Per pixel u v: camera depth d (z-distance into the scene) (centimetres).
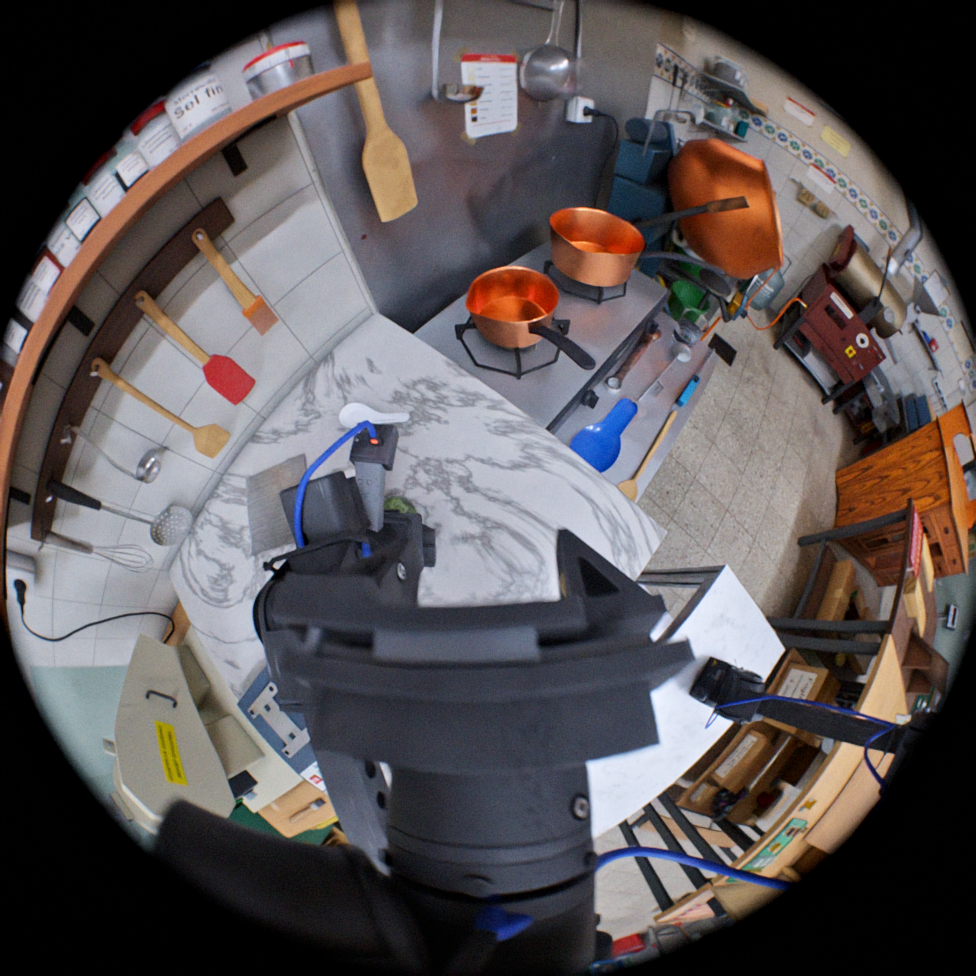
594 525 43.6
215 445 39.1
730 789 57.1
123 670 31.2
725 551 123.2
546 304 56.0
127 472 24.1
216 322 30.3
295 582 8.2
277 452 48.8
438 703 5.9
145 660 25.1
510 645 6.8
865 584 103.0
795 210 80.0
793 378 149.1
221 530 45.4
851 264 56.2
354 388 51.3
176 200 11.3
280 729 31.9
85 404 14.2
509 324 48.7
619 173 57.8
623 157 51.4
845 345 96.1
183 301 23.0
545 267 64.9
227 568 43.4
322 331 49.8
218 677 41.5
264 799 32.0
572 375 58.6
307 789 36.9
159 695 21.7
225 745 30.0
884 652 27.1
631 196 62.0
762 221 35.2
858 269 53.4
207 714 38.2
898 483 62.9
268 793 32.9
